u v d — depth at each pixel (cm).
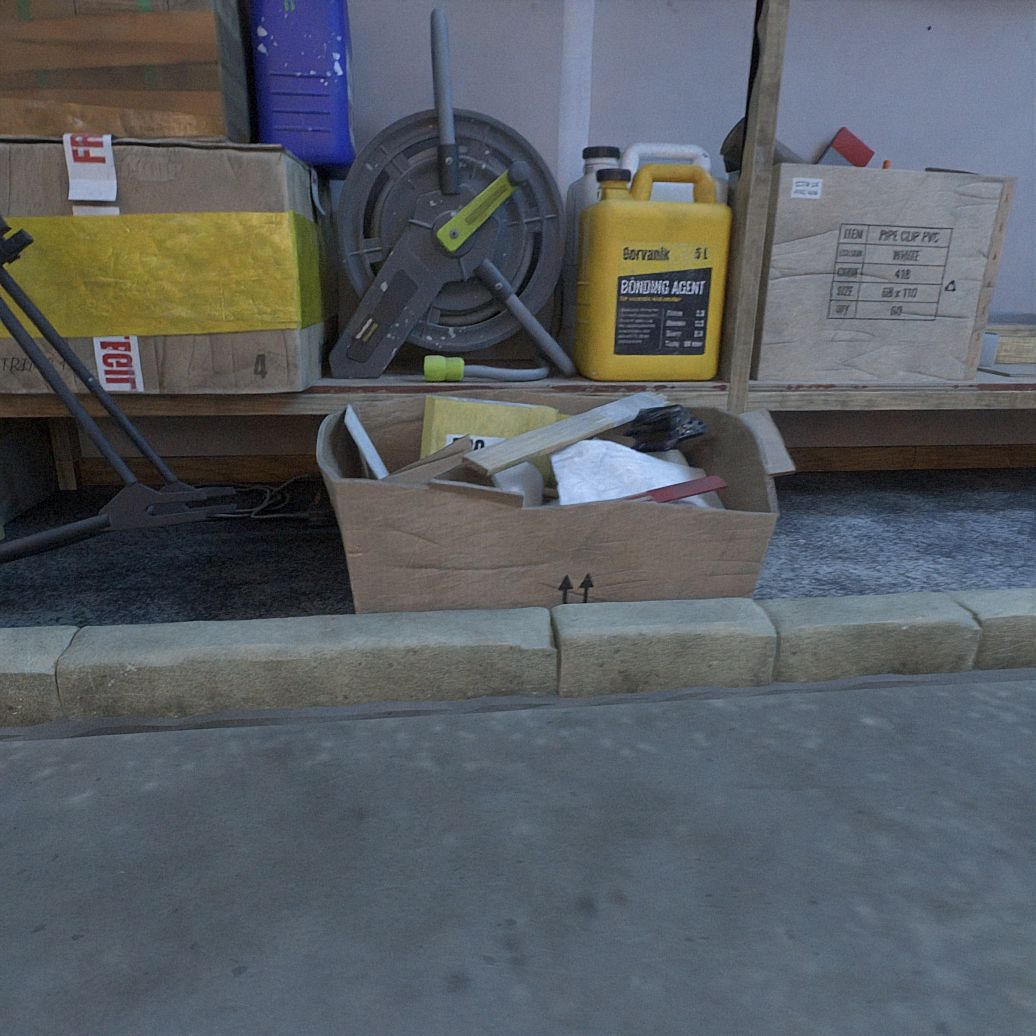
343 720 66.8
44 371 70.3
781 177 101.6
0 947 44.0
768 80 95.0
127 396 96.3
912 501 127.3
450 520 70.9
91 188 81.8
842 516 118.6
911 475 144.4
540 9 117.7
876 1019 40.5
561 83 121.2
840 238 104.9
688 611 72.4
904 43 126.3
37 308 78.5
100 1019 39.9
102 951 43.8
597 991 41.9
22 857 50.7
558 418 101.7
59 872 49.5
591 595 75.6
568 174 125.4
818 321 108.3
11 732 63.4
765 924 46.4
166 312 86.4
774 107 96.0
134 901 47.3
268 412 99.2
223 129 87.0
